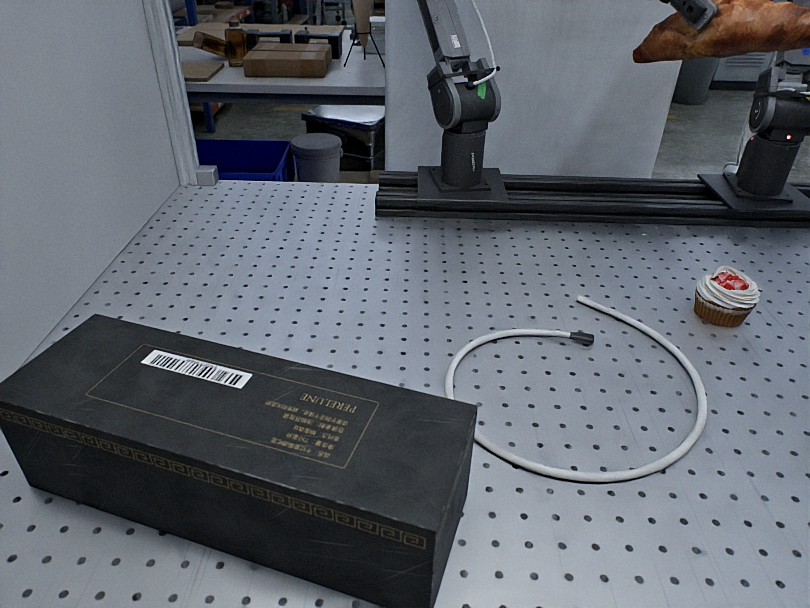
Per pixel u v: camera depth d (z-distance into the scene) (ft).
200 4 15.660
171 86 2.997
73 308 2.266
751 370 2.039
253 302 2.326
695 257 2.707
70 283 2.252
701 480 1.637
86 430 1.324
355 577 1.290
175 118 3.088
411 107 3.690
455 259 2.646
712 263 2.663
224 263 2.574
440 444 1.291
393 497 1.172
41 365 1.483
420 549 1.157
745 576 1.401
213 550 1.429
